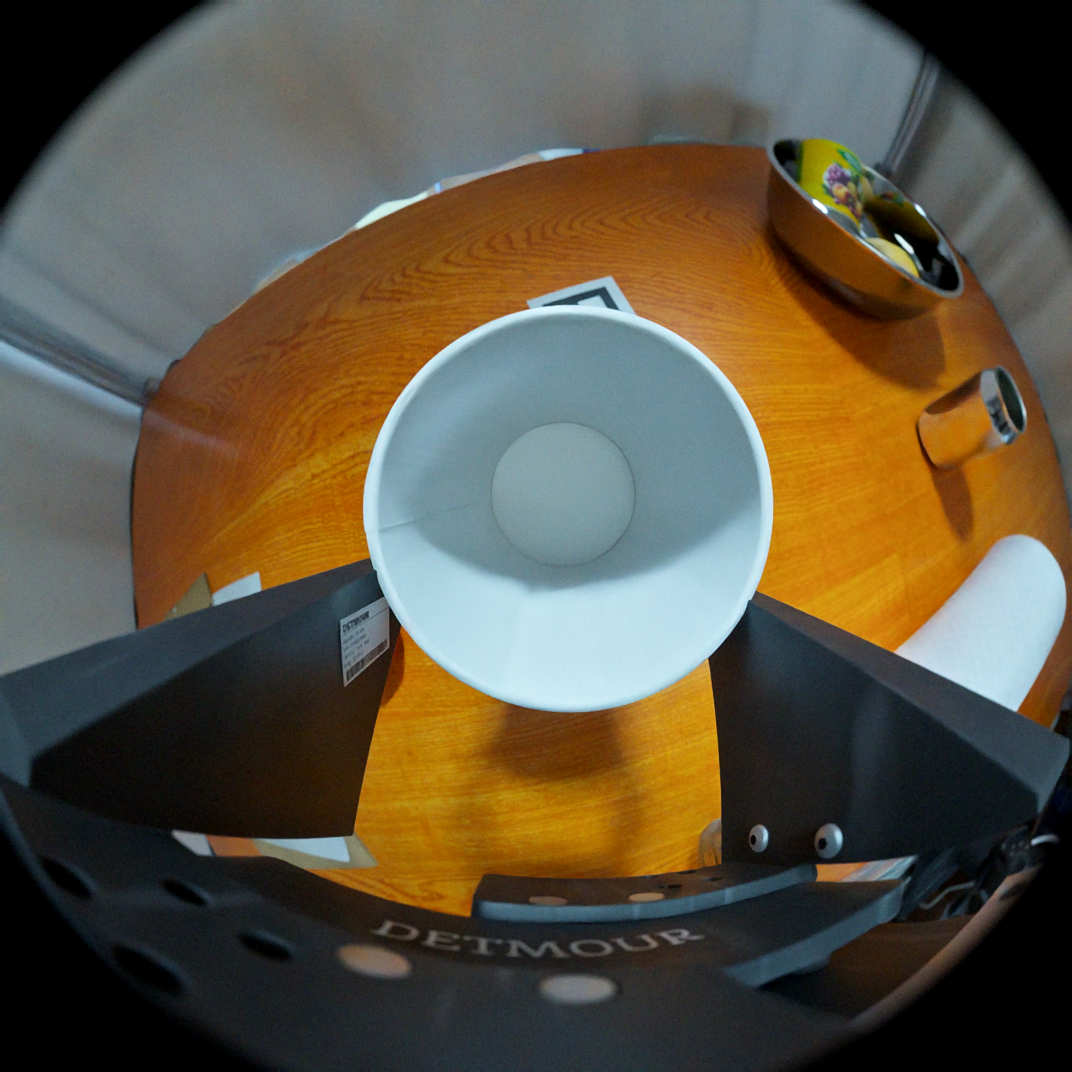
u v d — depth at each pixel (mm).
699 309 265
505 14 115
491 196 326
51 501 207
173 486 345
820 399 238
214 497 322
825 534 224
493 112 253
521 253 301
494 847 226
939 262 155
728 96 212
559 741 234
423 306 308
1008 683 73
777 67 135
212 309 358
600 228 294
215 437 337
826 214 160
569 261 292
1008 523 173
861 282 190
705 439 88
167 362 396
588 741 231
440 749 246
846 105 150
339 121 208
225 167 183
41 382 164
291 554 291
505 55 176
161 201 159
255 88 104
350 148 253
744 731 64
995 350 191
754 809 50
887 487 218
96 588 273
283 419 317
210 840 265
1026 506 164
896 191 153
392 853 235
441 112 241
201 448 341
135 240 174
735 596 76
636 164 307
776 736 52
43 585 173
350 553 280
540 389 113
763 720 58
